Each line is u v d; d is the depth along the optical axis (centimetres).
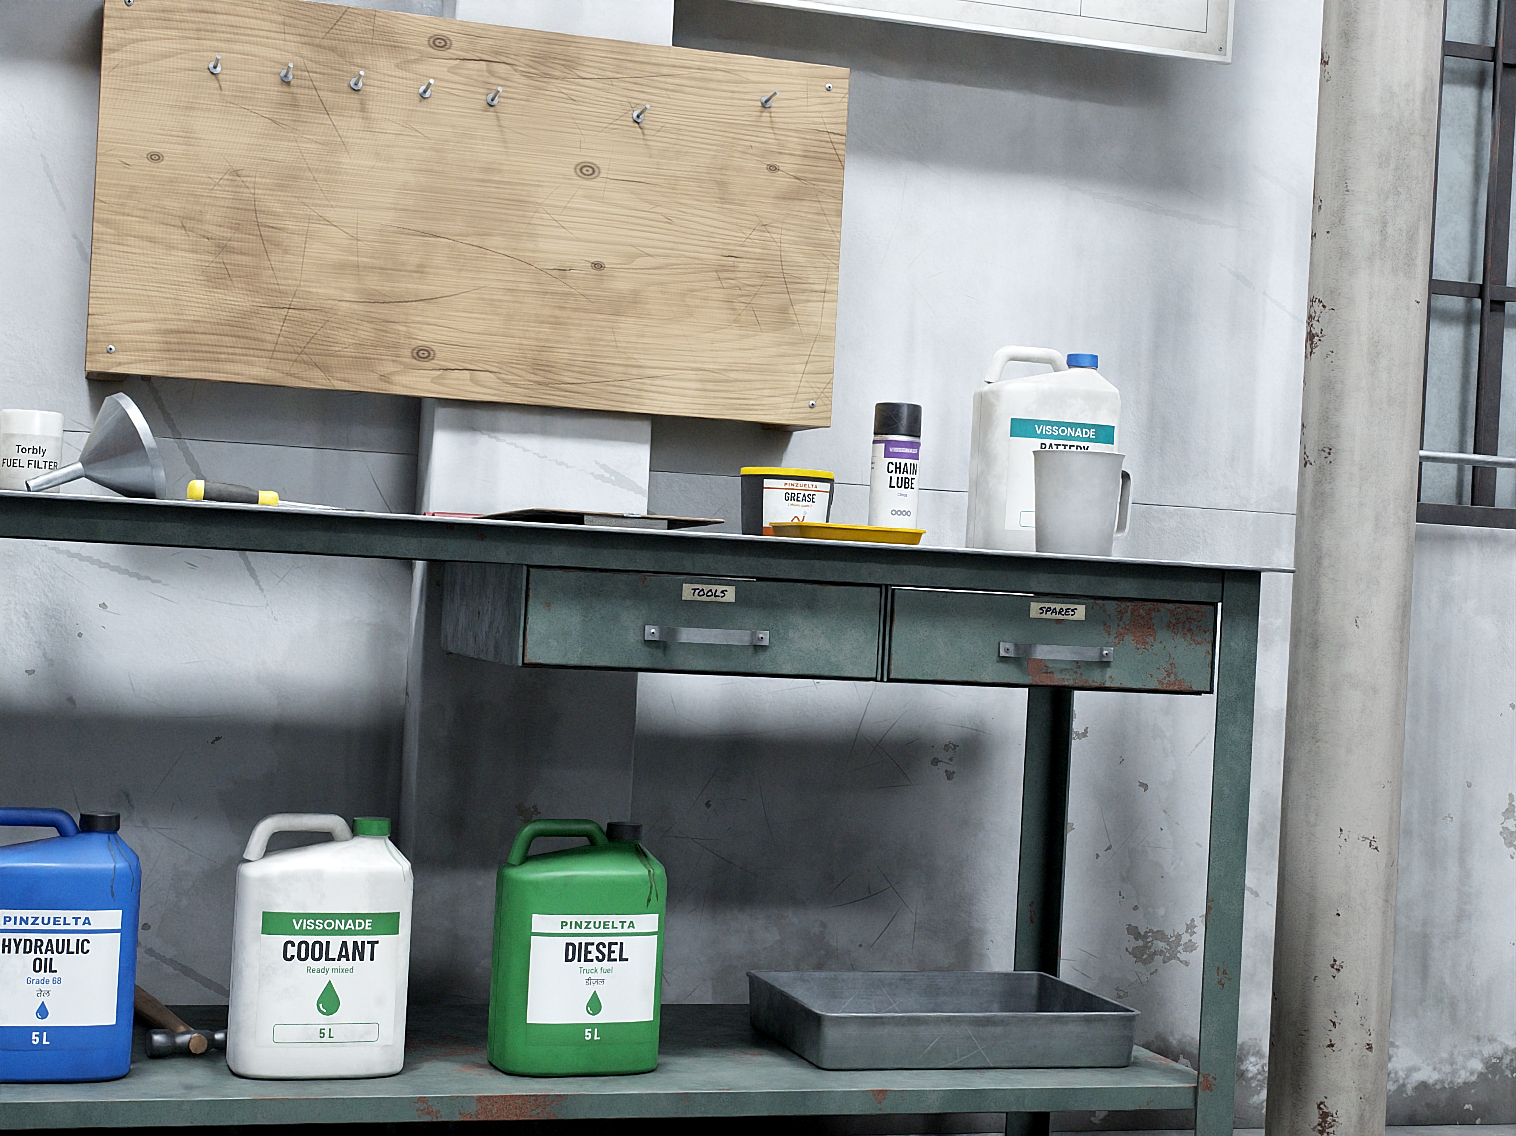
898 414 320.7
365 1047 266.7
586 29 323.1
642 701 338.9
